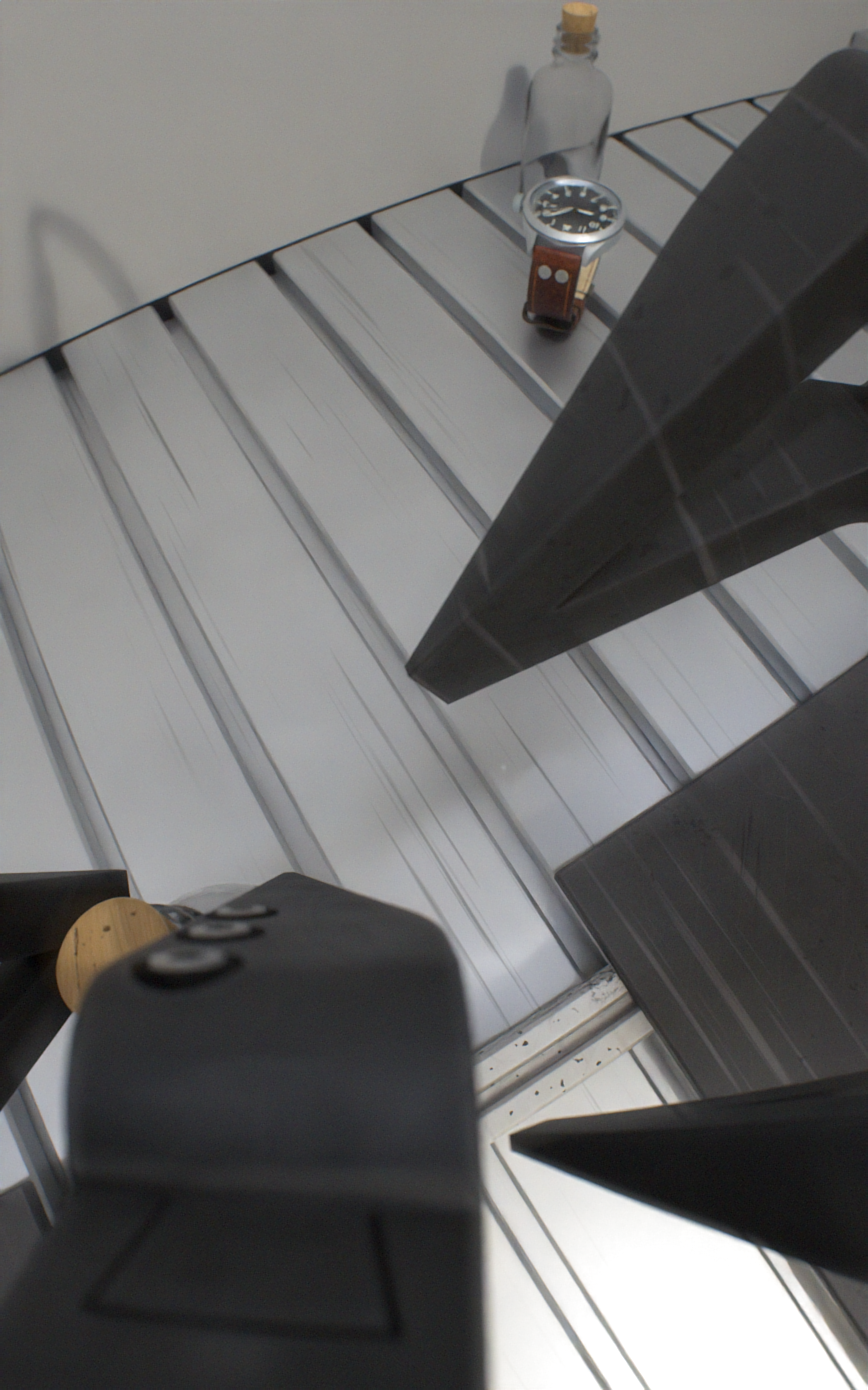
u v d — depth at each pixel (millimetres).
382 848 226
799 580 260
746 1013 179
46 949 88
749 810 201
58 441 299
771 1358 163
